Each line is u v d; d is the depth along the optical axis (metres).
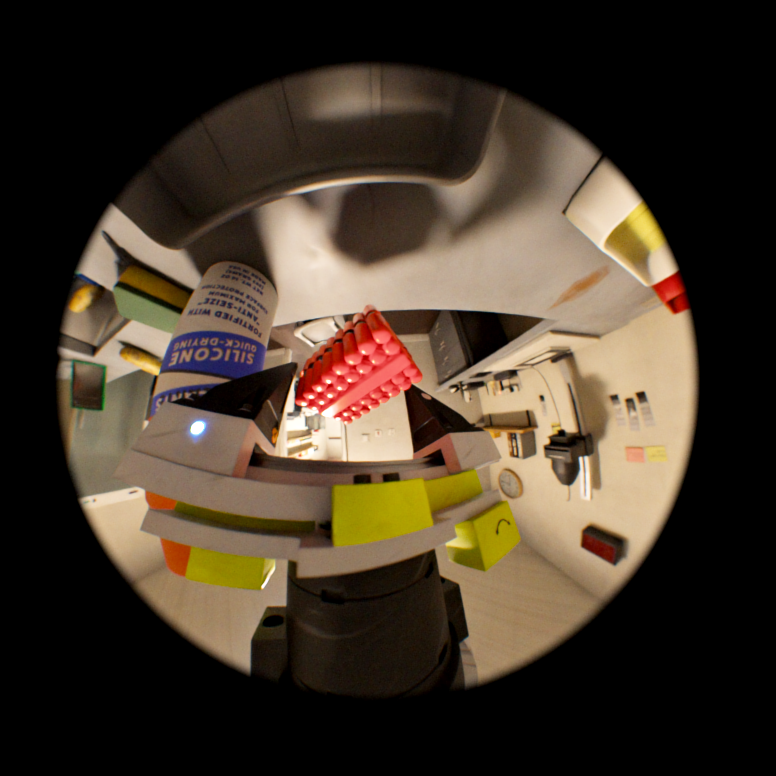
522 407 0.983
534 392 0.864
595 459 0.399
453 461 0.064
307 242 0.090
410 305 0.178
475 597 0.439
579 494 0.438
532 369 0.872
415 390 0.116
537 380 0.833
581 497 0.421
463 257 0.109
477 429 0.085
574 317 0.169
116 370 0.154
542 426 0.786
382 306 0.177
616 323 0.155
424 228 0.086
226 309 0.079
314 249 0.097
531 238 0.076
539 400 0.820
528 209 0.056
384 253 0.109
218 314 0.075
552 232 0.064
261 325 0.110
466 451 0.067
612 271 0.068
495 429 1.116
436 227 0.085
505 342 1.059
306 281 0.127
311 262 0.108
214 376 0.070
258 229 0.070
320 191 0.058
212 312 0.072
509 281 0.128
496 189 0.051
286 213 0.066
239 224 0.061
